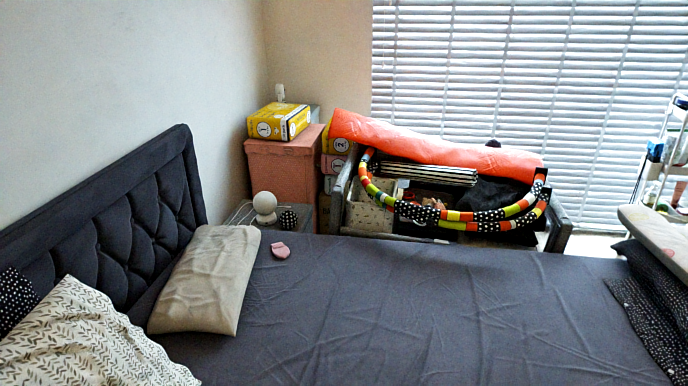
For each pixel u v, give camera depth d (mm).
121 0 1324
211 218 2020
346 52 2492
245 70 2293
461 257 1516
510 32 2248
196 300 1214
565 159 2512
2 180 981
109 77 1296
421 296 1339
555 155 2524
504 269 1449
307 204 2192
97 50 1241
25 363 728
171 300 1206
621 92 2303
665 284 1194
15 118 1002
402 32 2335
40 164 1078
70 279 923
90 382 786
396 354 1132
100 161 1283
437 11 2270
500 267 1459
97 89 1251
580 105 2372
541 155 2513
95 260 1182
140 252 1376
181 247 1628
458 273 1436
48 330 782
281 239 1618
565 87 2348
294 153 2140
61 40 1115
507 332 1199
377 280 1411
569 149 2494
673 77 2229
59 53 1112
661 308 1229
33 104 1047
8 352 734
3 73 966
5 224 996
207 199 1968
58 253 1060
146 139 1494
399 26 2341
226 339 1183
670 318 1189
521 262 1483
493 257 1509
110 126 1314
